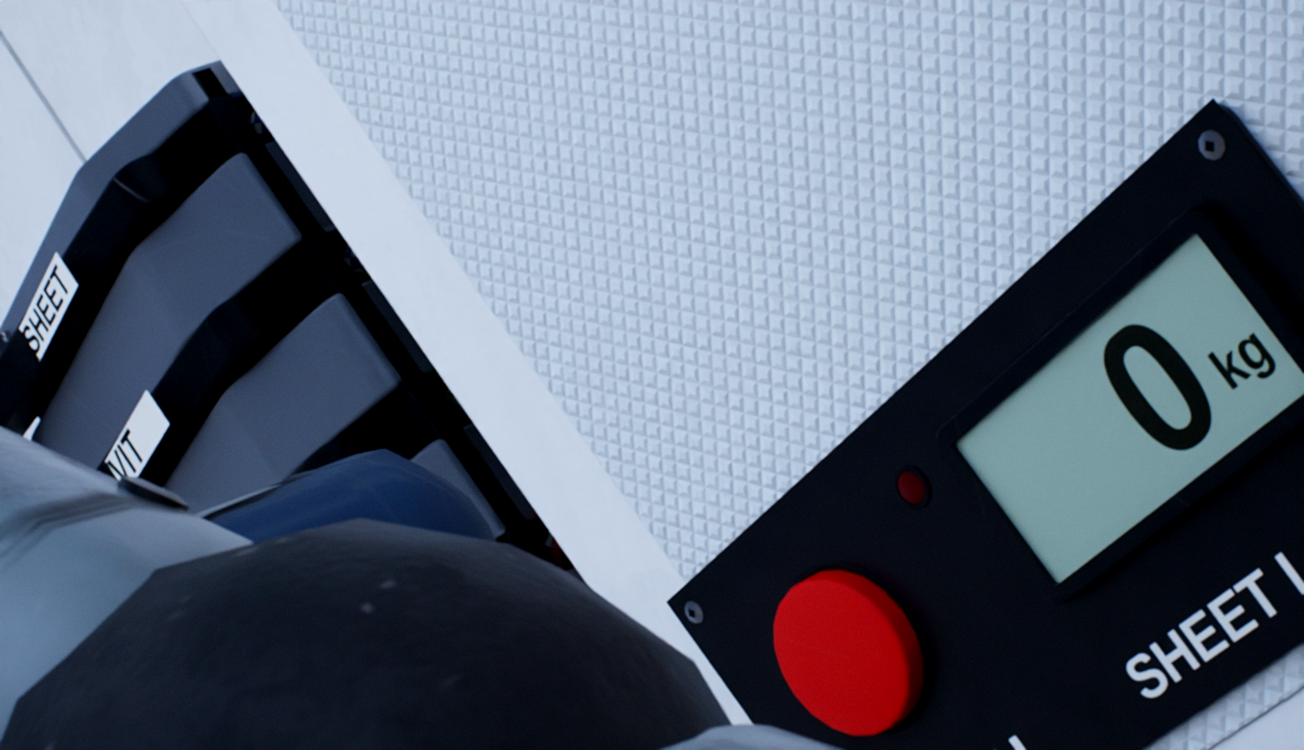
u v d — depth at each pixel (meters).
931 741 0.513
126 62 0.706
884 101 0.472
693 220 0.516
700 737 0.056
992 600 0.490
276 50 0.590
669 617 0.561
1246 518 0.443
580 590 0.062
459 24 0.544
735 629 0.541
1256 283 0.422
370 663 0.056
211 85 0.629
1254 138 0.420
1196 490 0.444
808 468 0.516
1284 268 0.422
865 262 0.488
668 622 0.562
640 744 0.057
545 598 0.060
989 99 0.456
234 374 0.622
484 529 0.124
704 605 0.546
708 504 0.539
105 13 0.706
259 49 0.594
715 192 0.509
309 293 0.622
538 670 0.057
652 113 0.514
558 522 0.576
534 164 0.542
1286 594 0.442
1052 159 0.451
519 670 0.057
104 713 0.056
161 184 0.623
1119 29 0.432
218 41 0.604
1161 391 0.443
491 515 0.601
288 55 0.588
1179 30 0.424
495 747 0.055
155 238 0.630
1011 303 0.463
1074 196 0.450
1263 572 0.444
